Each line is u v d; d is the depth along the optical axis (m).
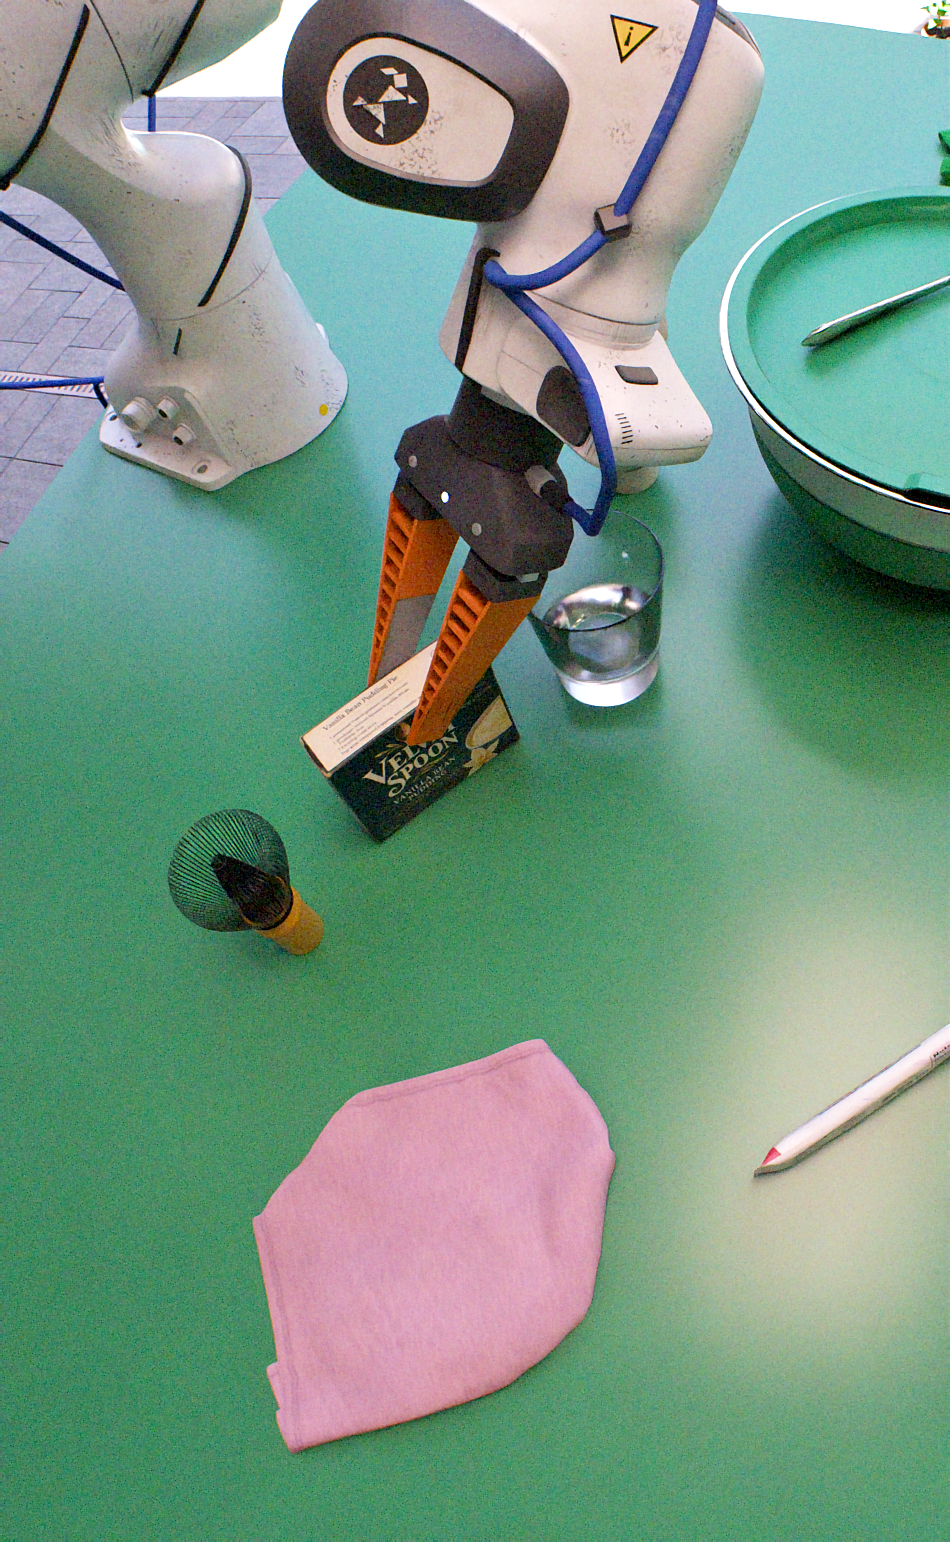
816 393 0.575
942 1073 0.547
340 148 0.324
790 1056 0.551
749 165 0.916
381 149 0.326
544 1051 0.543
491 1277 0.483
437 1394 0.458
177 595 0.690
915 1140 0.531
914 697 0.650
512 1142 0.527
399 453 0.478
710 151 0.356
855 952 0.577
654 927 0.583
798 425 0.541
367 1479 0.449
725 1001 0.565
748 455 0.740
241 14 0.498
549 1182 0.506
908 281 0.616
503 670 0.659
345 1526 0.438
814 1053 0.552
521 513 0.449
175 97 2.361
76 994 0.559
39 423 1.776
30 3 0.425
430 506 0.489
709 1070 0.548
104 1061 0.542
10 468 1.722
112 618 0.682
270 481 0.736
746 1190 0.520
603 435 0.377
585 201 0.356
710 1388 0.475
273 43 2.480
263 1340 0.478
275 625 0.676
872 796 0.619
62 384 0.744
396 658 0.555
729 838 0.607
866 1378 0.477
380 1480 0.449
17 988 0.560
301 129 0.327
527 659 0.662
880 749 0.633
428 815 0.613
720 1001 0.565
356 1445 0.457
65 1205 0.504
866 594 0.685
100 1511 0.434
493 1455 0.458
